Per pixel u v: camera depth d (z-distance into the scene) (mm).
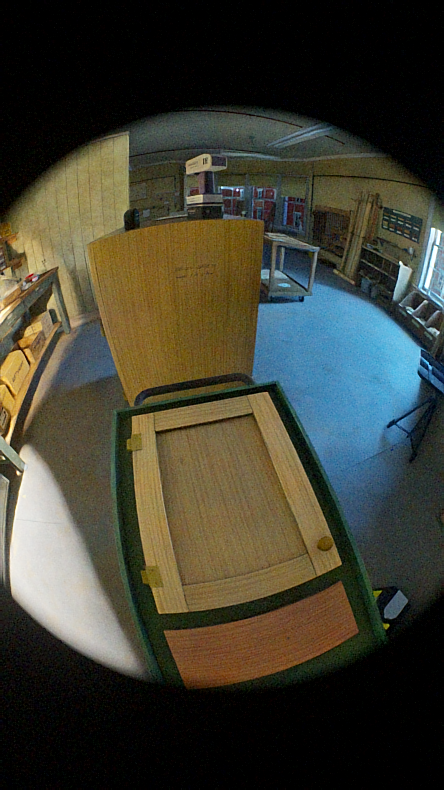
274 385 644
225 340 804
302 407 1566
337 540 378
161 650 208
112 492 420
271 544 366
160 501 415
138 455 482
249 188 4822
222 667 181
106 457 1277
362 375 1814
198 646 216
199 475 465
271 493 438
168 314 678
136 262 528
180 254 550
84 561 813
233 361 880
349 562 338
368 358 1993
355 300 3044
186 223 484
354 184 2525
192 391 935
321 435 1411
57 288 1875
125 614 647
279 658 191
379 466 1230
